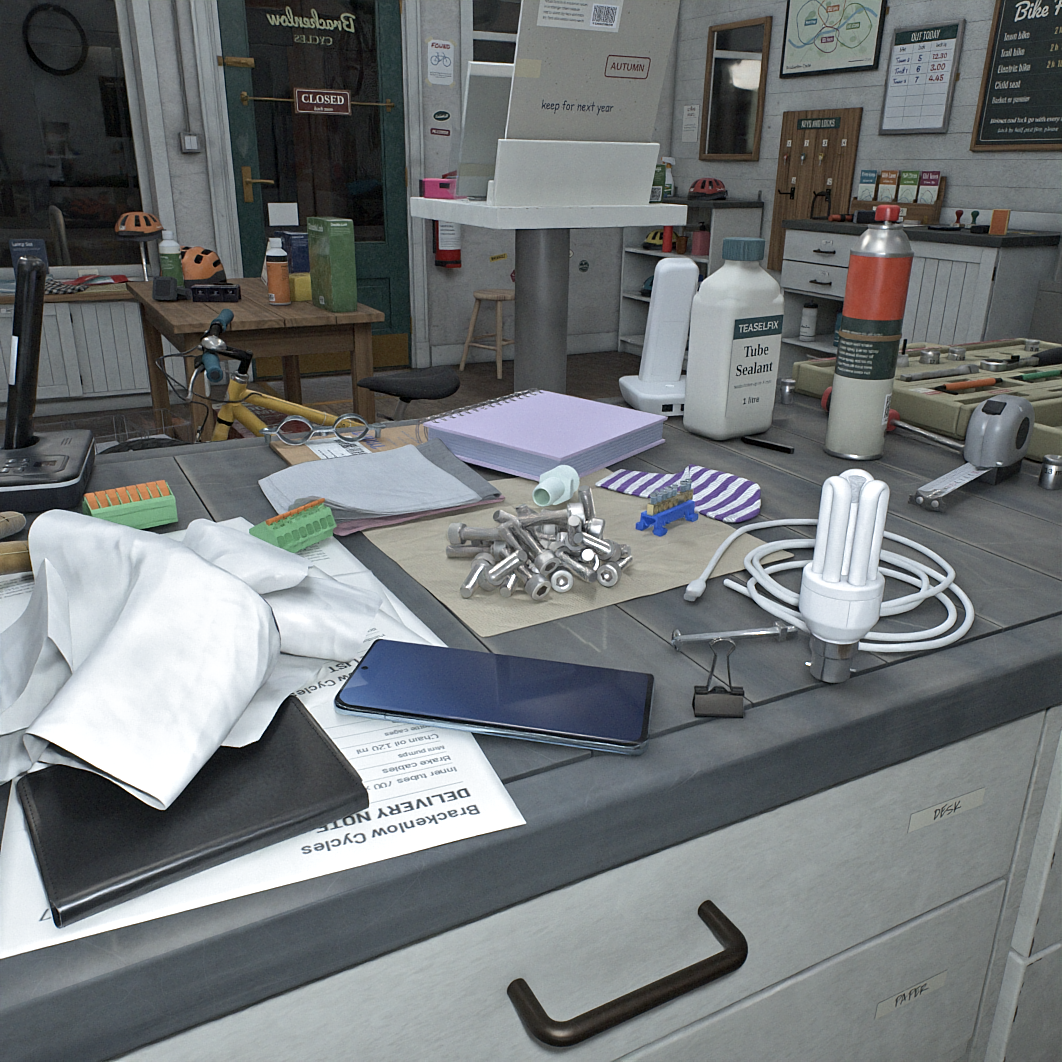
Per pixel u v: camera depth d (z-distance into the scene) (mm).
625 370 5678
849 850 595
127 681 410
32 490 766
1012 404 872
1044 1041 798
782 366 4827
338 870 395
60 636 427
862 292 900
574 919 496
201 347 2257
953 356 1290
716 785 477
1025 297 3790
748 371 992
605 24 1107
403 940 411
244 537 543
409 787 447
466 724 482
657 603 639
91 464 874
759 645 586
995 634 612
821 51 4813
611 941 515
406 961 450
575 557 645
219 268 3313
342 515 753
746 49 5269
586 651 575
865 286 897
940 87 4261
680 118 5864
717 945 562
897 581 680
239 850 395
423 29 5069
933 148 4353
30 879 389
